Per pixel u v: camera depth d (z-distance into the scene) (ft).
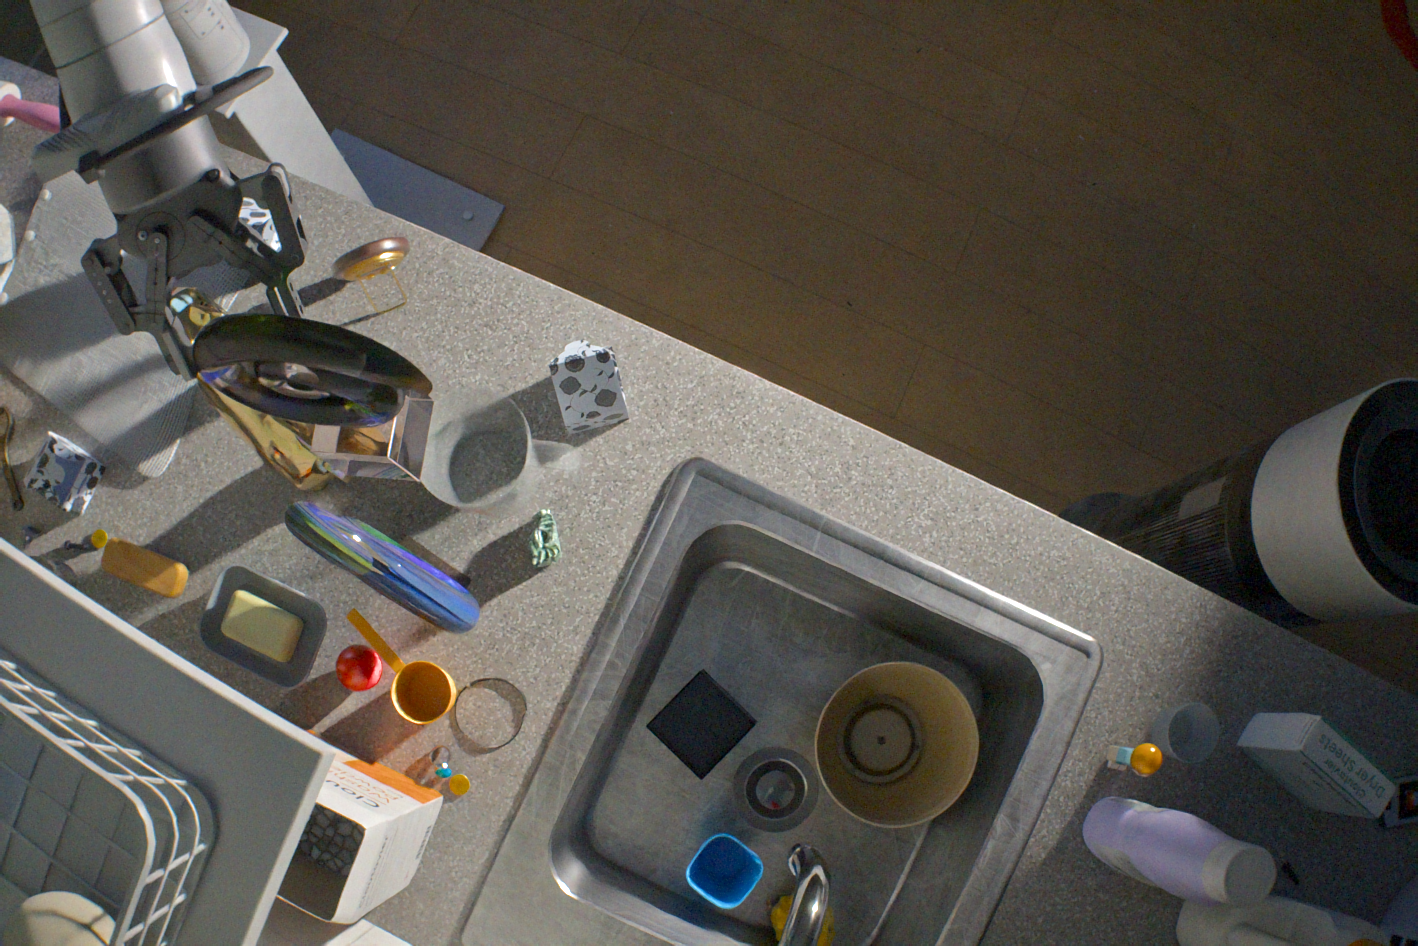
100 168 1.611
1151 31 6.988
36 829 1.526
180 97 1.659
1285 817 3.196
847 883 3.694
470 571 3.319
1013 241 6.668
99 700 1.569
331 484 3.361
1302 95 6.936
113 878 1.517
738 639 3.845
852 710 3.791
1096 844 3.051
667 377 3.434
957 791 3.435
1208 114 6.876
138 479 3.356
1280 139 6.860
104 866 1.520
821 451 3.398
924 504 3.372
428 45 6.879
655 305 6.560
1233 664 3.289
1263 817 3.197
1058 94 6.869
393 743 3.222
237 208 1.947
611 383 3.205
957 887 3.208
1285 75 6.962
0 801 1.532
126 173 1.765
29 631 1.586
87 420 3.376
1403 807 3.152
